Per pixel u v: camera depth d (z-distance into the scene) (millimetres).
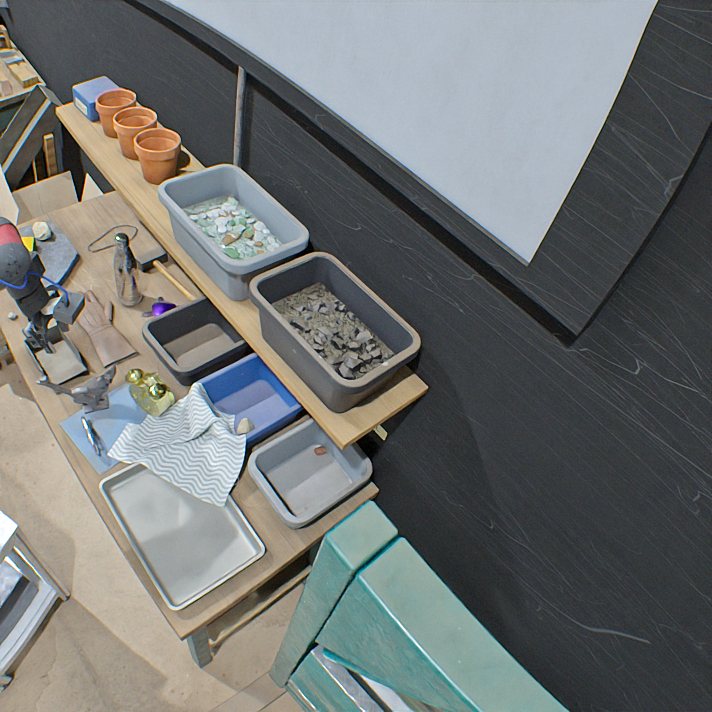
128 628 1800
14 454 2105
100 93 1566
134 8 1481
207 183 1304
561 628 1184
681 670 932
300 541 1338
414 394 1163
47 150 2238
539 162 748
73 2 1835
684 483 803
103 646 1729
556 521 1062
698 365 718
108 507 1291
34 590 1624
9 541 1304
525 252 827
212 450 1394
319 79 1004
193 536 1291
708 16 489
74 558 1911
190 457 1399
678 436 784
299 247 1191
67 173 2377
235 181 1333
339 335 1110
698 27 498
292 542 1332
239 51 1130
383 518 809
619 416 855
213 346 1662
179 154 1549
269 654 1857
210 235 1236
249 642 1870
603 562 1006
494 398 1051
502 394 1031
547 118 711
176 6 1257
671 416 782
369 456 1517
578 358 870
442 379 1144
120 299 1673
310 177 1196
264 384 1610
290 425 1542
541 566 1152
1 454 2087
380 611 734
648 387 795
